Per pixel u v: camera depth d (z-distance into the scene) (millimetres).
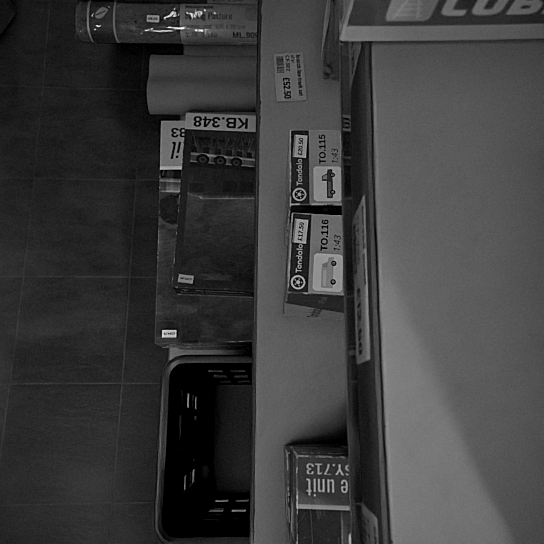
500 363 190
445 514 179
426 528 178
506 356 190
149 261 1243
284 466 551
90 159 1297
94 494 1134
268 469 557
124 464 1147
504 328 192
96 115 1322
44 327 1209
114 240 1253
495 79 213
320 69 657
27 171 1289
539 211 202
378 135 208
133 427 1163
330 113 644
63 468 1145
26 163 1293
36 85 1338
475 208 202
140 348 1199
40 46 1361
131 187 1282
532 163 206
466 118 210
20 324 1210
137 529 1120
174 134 915
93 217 1265
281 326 589
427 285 196
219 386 1008
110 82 1341
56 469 1145
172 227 879
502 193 203
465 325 192
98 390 1179
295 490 391
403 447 183
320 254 472
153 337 1205
